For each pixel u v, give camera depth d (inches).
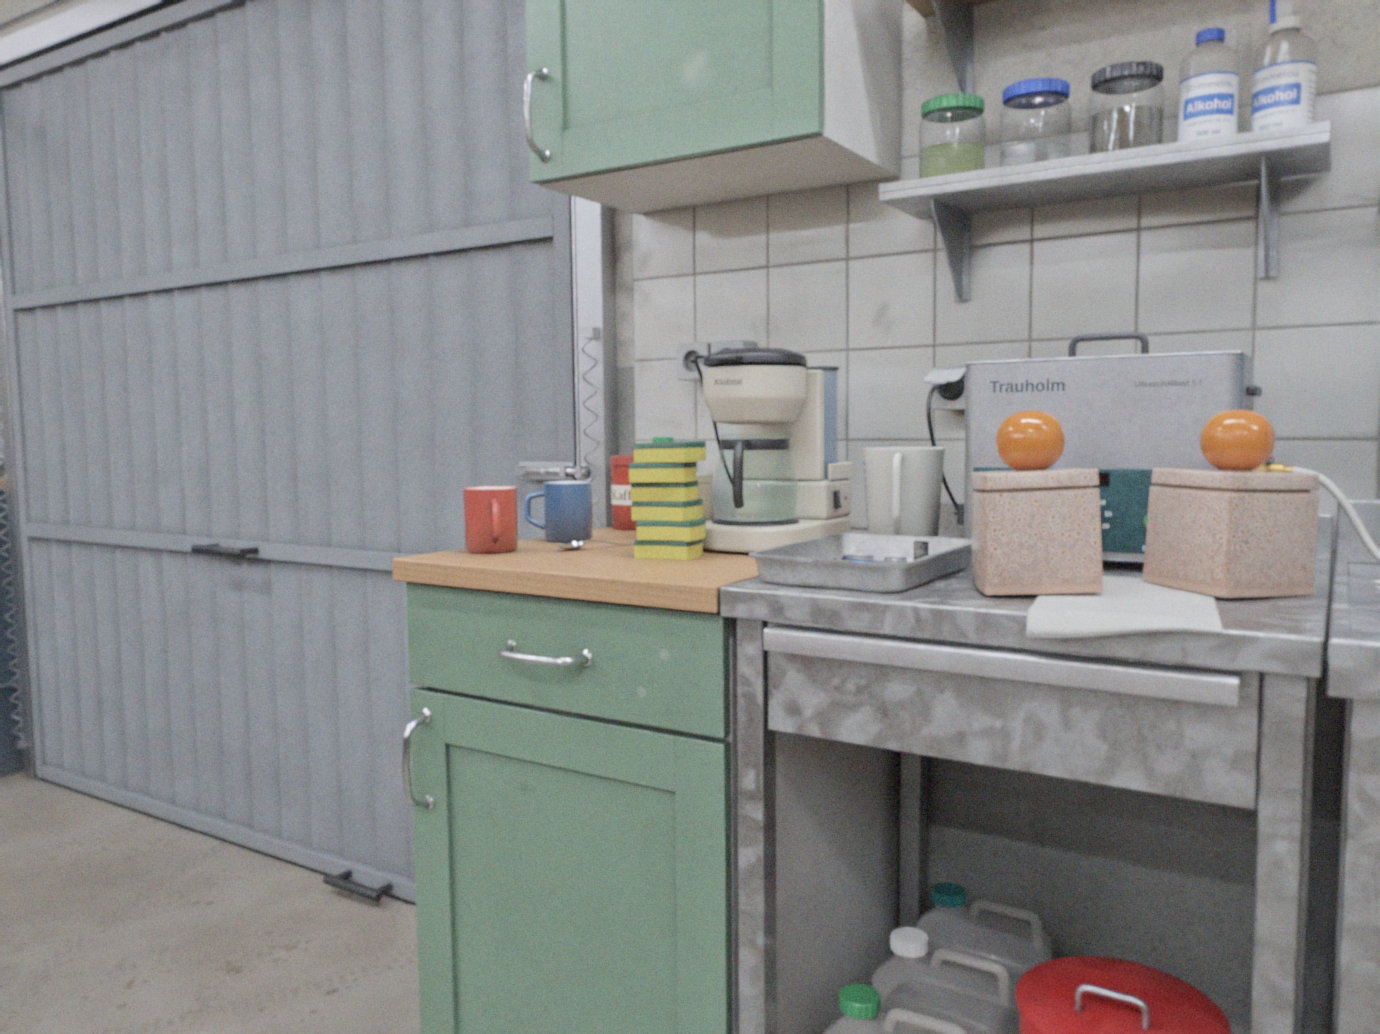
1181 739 37.98
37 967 82.79
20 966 82.97
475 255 83.70
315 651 98.42
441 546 88.09
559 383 79.17
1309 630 35.80
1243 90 55.34
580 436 78.49
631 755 51.21
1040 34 60.50
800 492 62.53
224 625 105.80
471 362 84.94
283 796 102.32
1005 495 42.67
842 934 61.08
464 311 84.98
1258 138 48.98
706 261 73.56
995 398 52.92
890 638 43.13
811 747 56.50
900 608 42.30
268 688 102.71
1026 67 61.05
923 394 65.87
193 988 79.43
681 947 50.47
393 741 93.54
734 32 57.81
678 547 56.37
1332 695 34.47
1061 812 63.28
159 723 113.51
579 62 63.57
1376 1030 35.13
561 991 55.30
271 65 95.36
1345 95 52.90
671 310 75.42
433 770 58.79
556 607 53.05
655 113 60.59
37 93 116.90
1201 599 41.67
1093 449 50.59
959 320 64.28
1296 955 36.35
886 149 63.15
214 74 99.87
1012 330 62.62
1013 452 43.73
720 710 48.24
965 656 40.68
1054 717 40.35
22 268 121.54
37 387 121.79
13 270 121.76
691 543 56.43
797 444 62.39
